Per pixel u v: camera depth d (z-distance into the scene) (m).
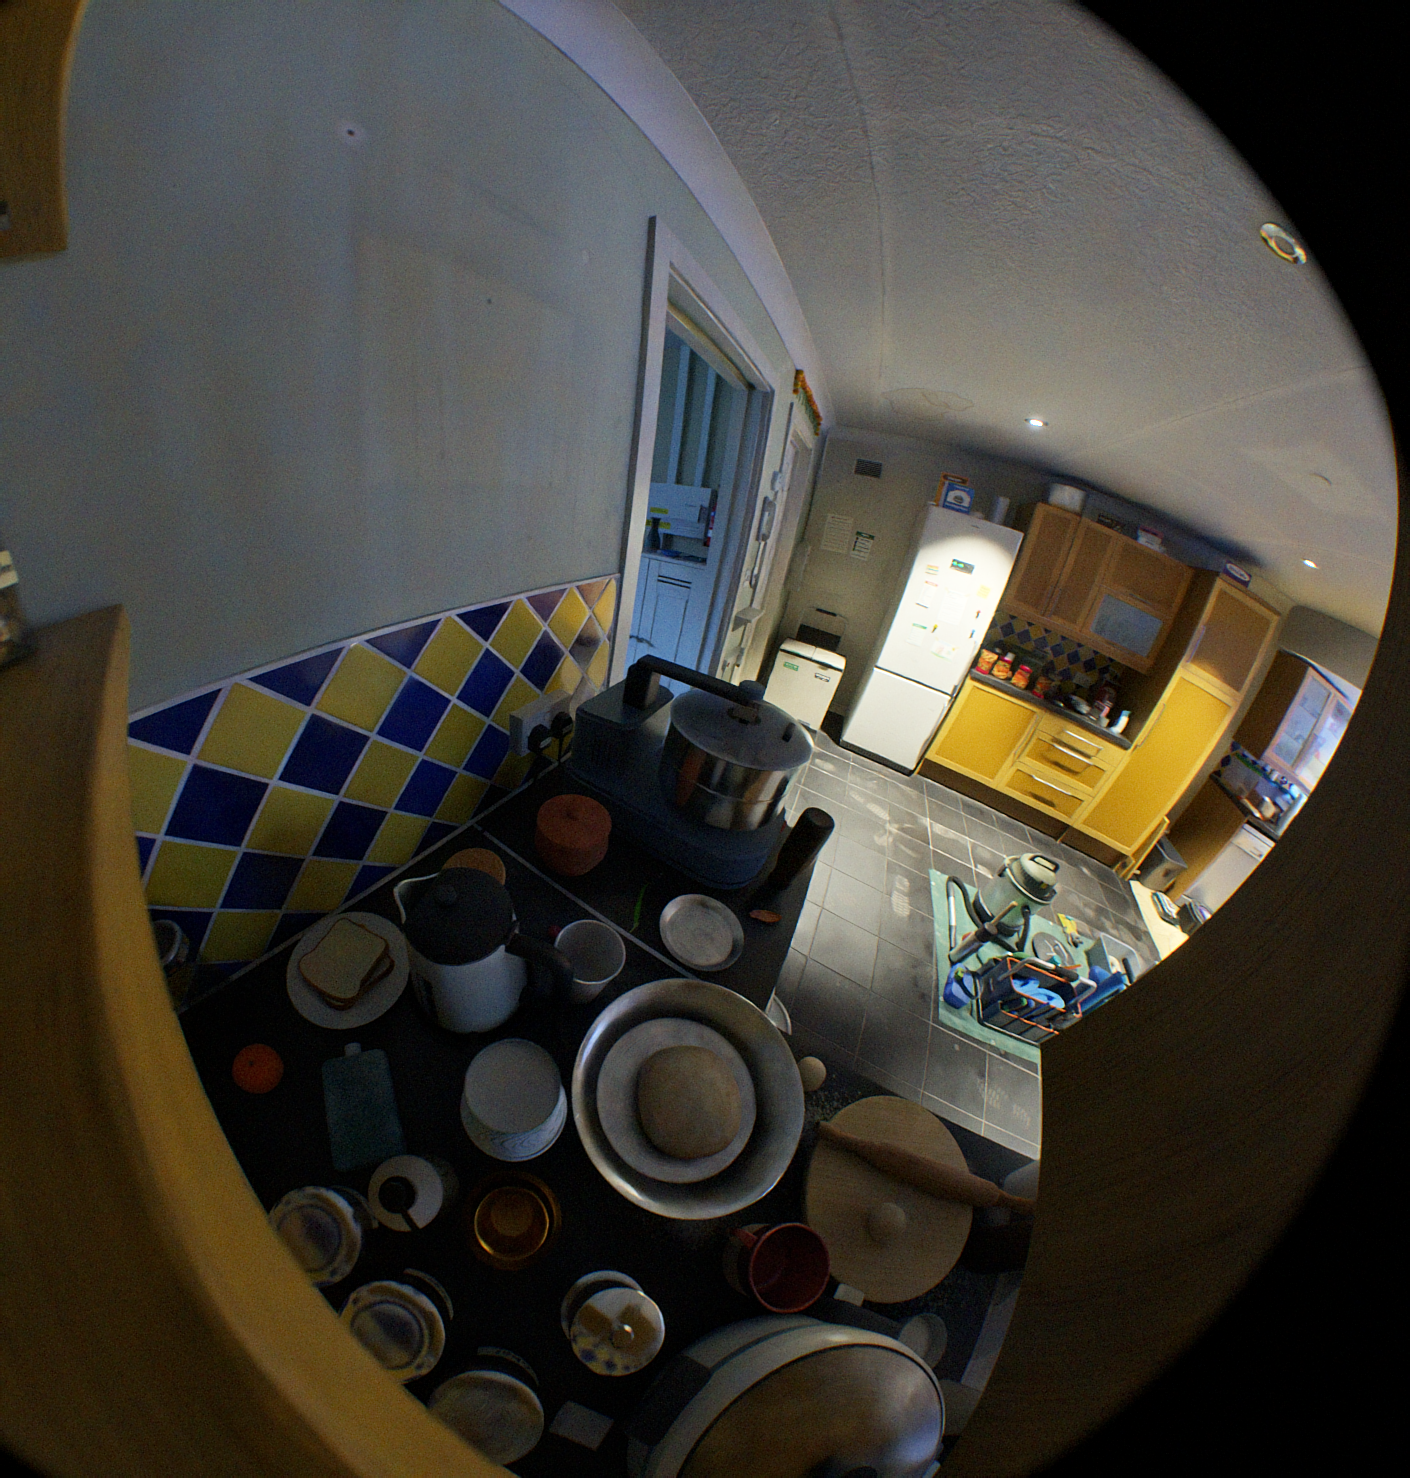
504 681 0.699
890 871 1.695
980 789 2.115
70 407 0.161
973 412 1.183
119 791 0.092
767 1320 0.135
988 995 0.990
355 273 0.260
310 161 0.163
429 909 0.386
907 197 0.313
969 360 0.806
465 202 0.276
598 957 0.516
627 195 0.396
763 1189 0.248
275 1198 0.248
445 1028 0.429
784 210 0.501
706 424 1.642
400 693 0.538
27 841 0.056
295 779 0.458
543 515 0.614
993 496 1.751
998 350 0.660
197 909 0.398
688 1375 0.093
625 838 0.745
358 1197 0.240
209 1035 0.387
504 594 0.624
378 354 0.324
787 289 0.836
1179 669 0.902
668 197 0.447
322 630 0.424
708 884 0.651
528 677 0.747
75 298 0.120
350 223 0.225
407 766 0.600
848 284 0.708
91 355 0.153
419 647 0.532
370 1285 0.157
